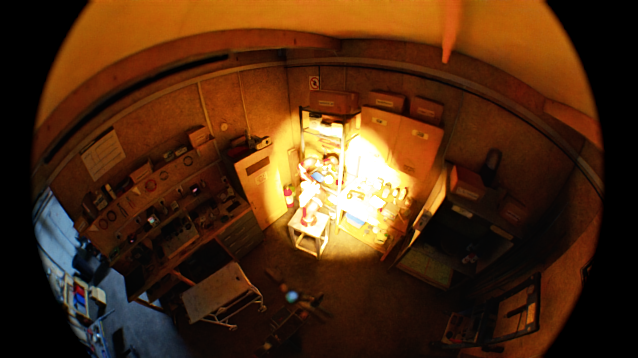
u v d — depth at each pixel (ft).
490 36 0.845
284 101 8.145
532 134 1.826
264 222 8.359
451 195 3.345
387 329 4.449
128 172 3.216
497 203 2.826
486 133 3.223
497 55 1.280
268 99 7.323
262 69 6.263
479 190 2.824
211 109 5.343
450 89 3.488
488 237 3.670
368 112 5.025
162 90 3.351
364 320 4.949
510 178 2.973
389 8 1.471
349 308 5.461
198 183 6.020
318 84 6.676
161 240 4.612
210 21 1.464
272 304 5.613
